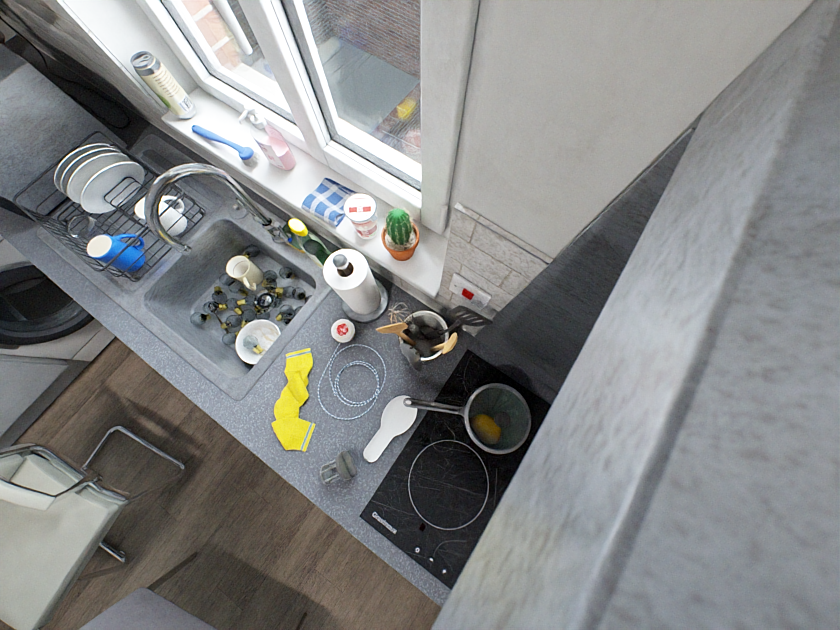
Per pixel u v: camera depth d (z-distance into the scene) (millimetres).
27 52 1115
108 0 623
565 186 253
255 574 1412
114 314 833
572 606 53
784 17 118
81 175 782
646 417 64
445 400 779
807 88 87
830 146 73
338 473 681
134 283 864
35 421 1580
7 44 1127
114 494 1137
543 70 188
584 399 92
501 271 428
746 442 53
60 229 833
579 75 179
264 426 759
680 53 145
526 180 273
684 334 69
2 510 1062
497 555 84
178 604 1372
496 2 270
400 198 649
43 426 1574
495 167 282
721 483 51
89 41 667
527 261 366
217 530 1460
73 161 750
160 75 704
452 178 514
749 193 78
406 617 1377
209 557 1427
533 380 803
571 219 280
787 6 115
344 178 771
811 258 63
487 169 290
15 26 1036
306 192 757
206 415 1608
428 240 725
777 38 123
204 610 1368
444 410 696
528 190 282
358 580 1414
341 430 760
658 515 54
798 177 74
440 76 344
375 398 783
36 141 802
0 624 1330
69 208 923
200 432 1583
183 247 646
